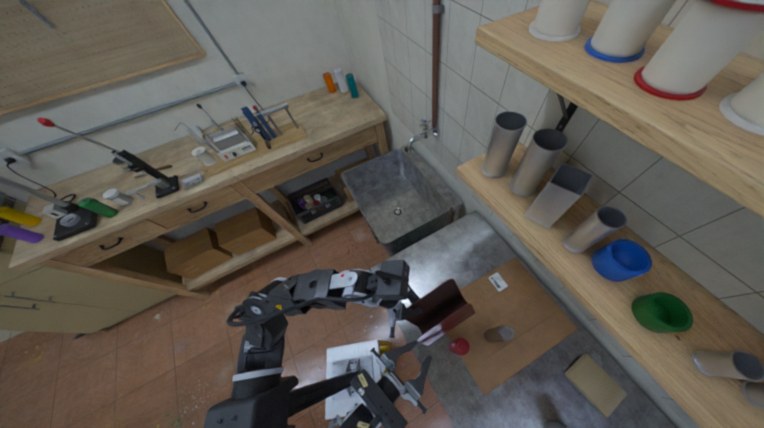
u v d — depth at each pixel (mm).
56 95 1009
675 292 420
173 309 1808
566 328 769
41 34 885
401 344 1614
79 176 1234
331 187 1868
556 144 452
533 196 535
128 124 1206
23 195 1208
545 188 422
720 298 411
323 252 1983
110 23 944
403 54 908
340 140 1367
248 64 1268
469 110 737
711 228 373
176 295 1861
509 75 550
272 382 486
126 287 1521
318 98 1472
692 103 231
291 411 551
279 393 492
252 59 1261
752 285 365
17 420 1507
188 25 1060
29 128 1052
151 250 1757
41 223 1093
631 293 423
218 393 1526
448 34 652
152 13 977
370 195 1393
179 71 1155
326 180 1938
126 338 1720
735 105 215
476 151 815
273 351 491
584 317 771
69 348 1706
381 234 1261
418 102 998
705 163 202
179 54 1102
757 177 185
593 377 689
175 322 1759
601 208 390
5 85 929
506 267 878
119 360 1650
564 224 497
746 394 343
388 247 1053
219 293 1852
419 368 1539
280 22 1207
